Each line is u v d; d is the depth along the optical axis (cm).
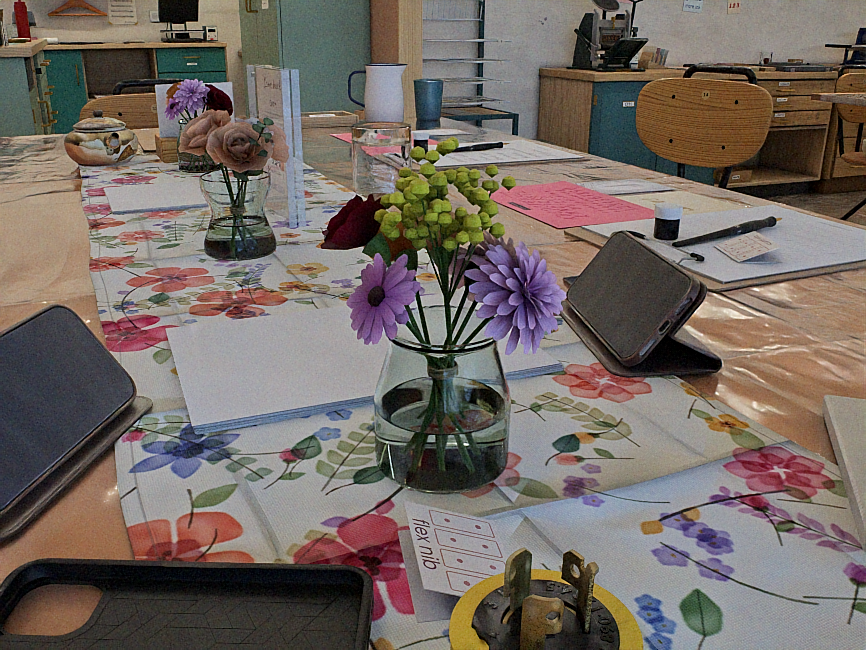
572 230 90.9
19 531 36.5
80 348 46.6
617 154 427.7
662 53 457.9
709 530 37.2
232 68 664.2
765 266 77.1
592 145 419.6
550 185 117.3
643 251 59.9
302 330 59.7
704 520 38.0
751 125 194.7
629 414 48.4
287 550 35.7
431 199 38.2
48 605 32.2
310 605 31.8
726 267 76.6
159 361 55.4
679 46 486.3
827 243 85.6
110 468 42.3
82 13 605.8
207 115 76.0
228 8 647.3
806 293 71.1
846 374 54.4
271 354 55.3
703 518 38.1
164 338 59.5
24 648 29.3
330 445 44.6
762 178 491.5
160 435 45.4
